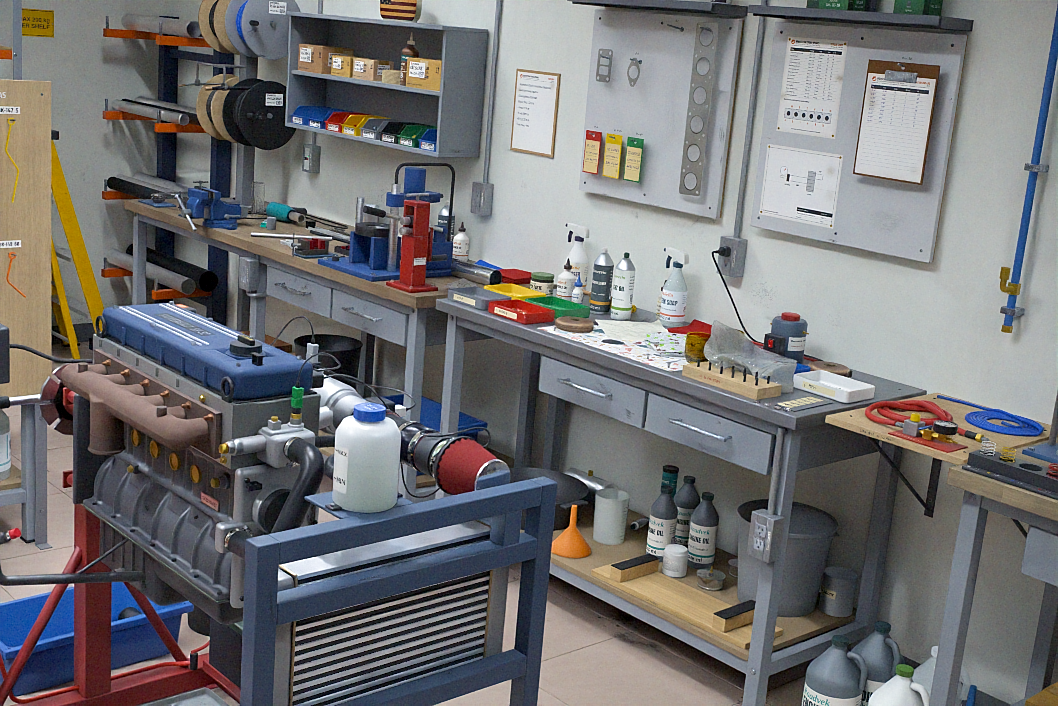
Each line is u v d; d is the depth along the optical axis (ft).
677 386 12.305
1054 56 11.295
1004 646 12.328
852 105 12.828
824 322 13.464
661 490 14.003
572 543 14.032
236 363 8.606
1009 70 11.754
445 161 17.696
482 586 8.368
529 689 8.627
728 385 12.001
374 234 15.812
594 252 15.794
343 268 15.874
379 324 15.623
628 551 14.310
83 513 10.931
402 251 15.226
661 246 14.997
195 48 22.303
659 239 15.010
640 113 14.867
